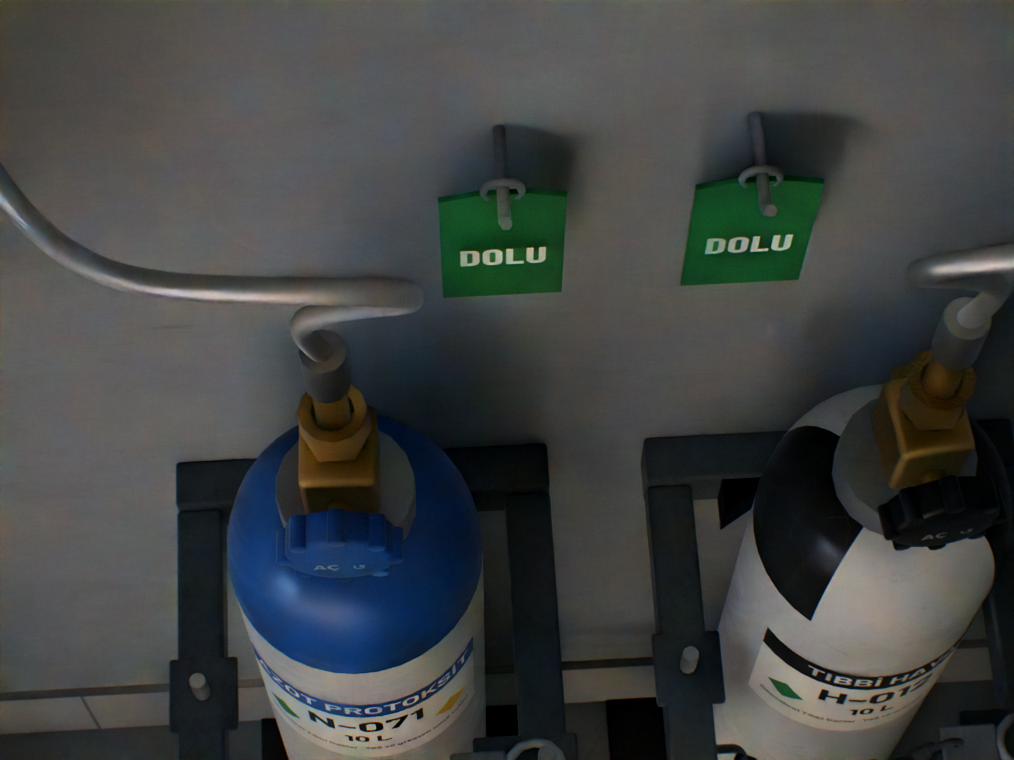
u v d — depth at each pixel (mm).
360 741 1409
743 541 1374
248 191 1149
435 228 1196
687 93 1086
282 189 1149
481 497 1469
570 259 1237
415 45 1035
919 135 1135
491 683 1931
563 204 1108
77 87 1051
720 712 1570
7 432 1408
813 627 1298
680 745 1401
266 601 1245
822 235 1228
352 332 1306
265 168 1129
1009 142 1147
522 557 1447
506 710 1992
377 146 1115
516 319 1302
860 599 1248
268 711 1970
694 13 1024
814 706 1413
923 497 1145
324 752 1459
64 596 1690
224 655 1426
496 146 1099
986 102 1110
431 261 1230
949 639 1322
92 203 1151
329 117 1088
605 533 1632
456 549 1249
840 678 1352
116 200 1150
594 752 1983
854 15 1032
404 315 1289
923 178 1176
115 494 1512
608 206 1185
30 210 981
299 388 1372
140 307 1261
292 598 1231
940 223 1223
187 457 1461
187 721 1406
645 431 1464
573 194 1171
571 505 1578
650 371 1379
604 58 1054
